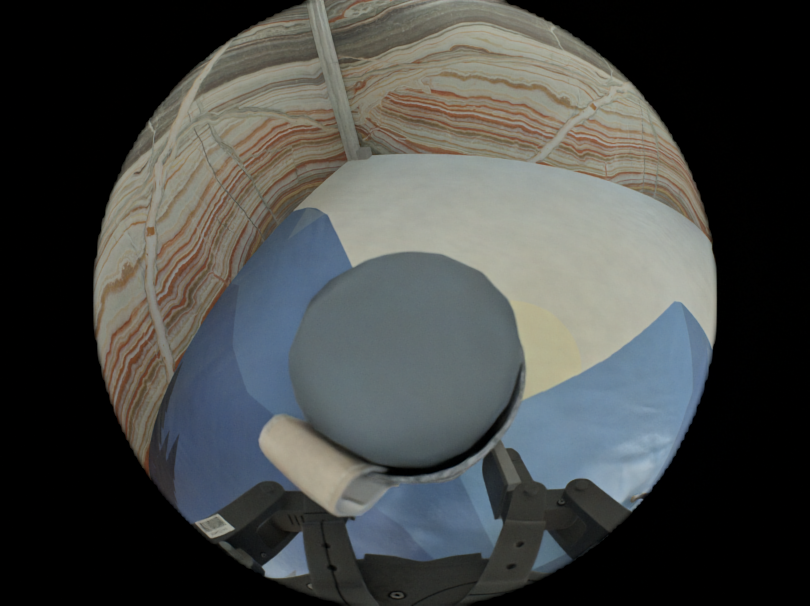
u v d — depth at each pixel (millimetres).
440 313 51
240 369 267
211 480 175
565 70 272
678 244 275
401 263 62
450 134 503
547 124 396
